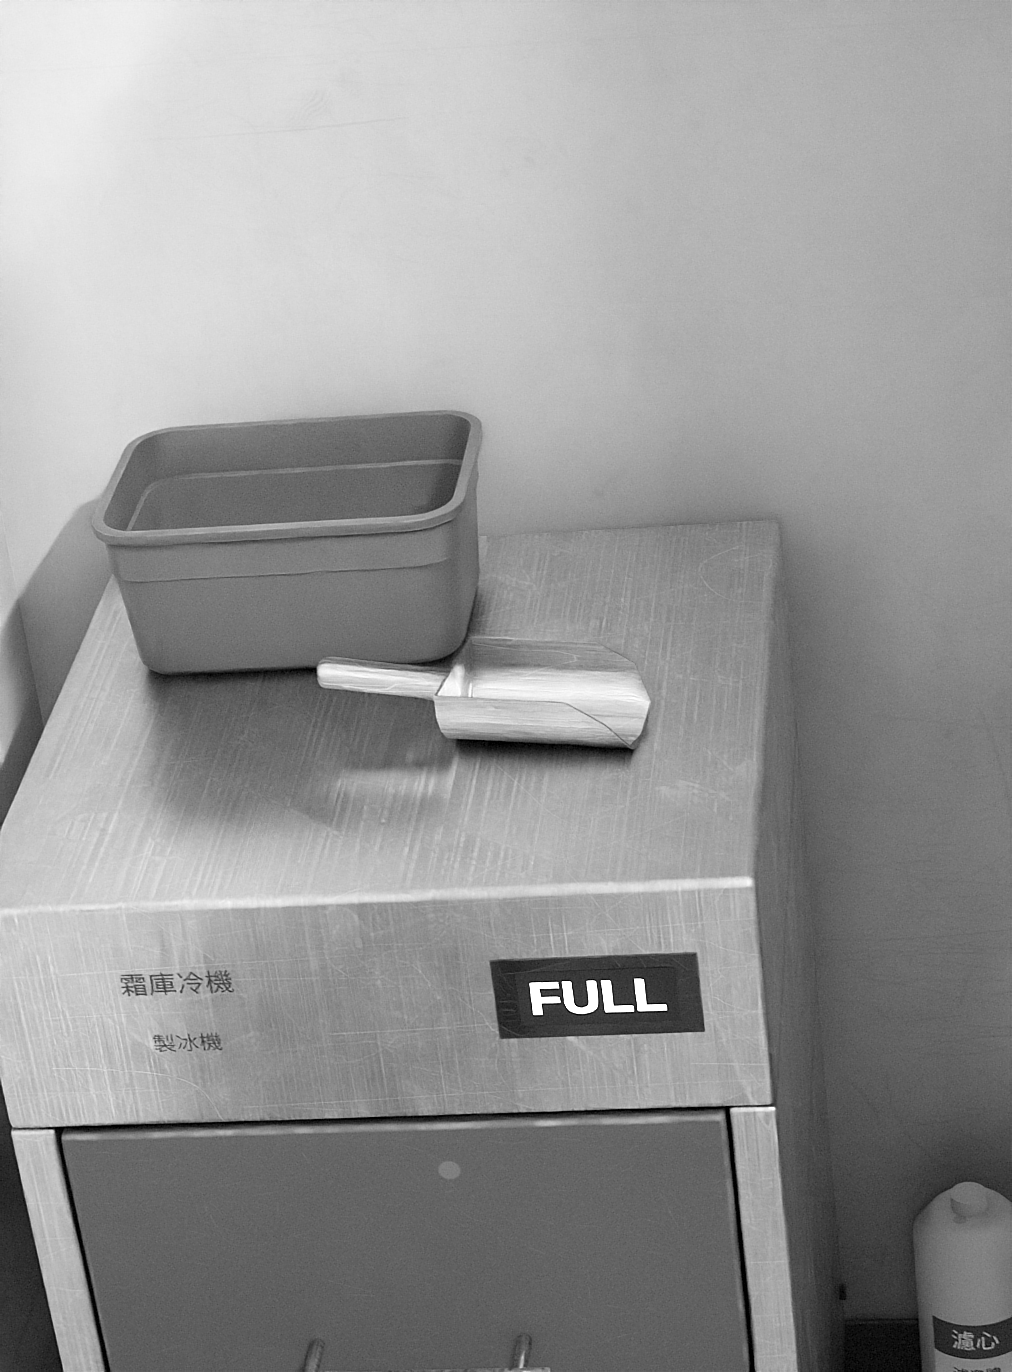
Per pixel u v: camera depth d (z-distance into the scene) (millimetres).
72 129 2445
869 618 2571
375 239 2462
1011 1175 2810
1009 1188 2816
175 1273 2278
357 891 2123
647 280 2456
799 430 2502
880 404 2485
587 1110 2192
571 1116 2188
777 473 2520
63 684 2672
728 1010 2132
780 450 2511
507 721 2224
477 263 2463
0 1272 2508
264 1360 2307
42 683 2673
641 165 2414
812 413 2494
